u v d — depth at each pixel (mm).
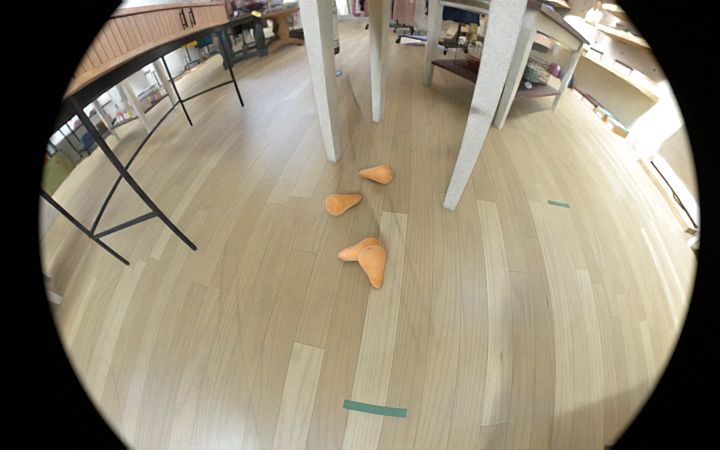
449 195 683
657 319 375
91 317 415
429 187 789
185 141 1100
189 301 535
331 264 624
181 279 575
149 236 673
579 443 238
